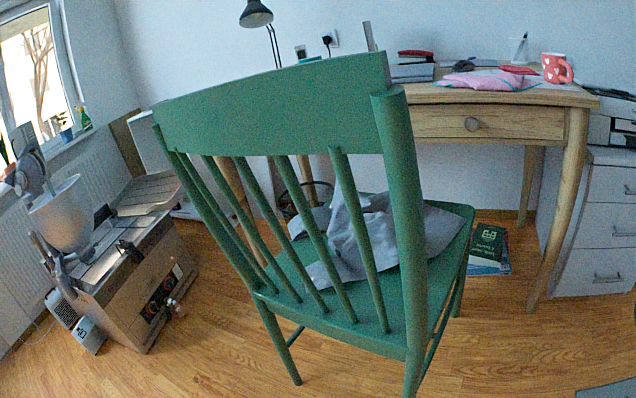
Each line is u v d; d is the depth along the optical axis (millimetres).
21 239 1085
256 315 1115
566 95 414
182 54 1578
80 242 857
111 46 1675
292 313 552
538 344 633
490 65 770
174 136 380
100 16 1509
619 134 440
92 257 948
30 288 1097
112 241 1241
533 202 1106
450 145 1193
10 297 977
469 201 1278
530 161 959
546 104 473
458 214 663
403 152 209
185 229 1883
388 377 754
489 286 928
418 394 669
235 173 1054
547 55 468
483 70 719
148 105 1976
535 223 1099
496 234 1064
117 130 1791
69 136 1445
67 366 873
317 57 922
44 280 1211
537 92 456
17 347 909
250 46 1367
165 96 1836
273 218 378
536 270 890
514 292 855
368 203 672
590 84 487
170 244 1241
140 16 1554
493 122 562
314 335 974
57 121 1356
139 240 1057
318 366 853
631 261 482
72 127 1565
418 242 260
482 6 819
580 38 643
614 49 550
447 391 643
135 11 1548
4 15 756
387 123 198
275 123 254
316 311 526
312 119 234
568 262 638
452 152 1204
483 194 1224
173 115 350
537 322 704
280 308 571
